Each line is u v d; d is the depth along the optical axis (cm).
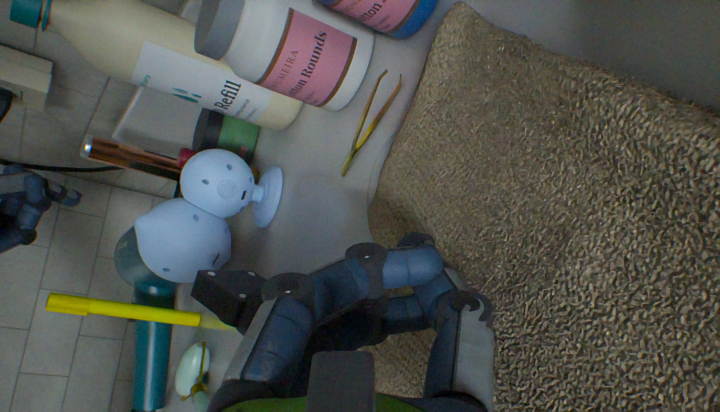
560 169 23.9
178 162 55.6
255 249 55.6
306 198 47.9
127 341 116.9
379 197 36.3
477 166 28.5
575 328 21.5
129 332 117.3
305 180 48.9
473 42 30.2
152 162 69.9
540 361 22.5
